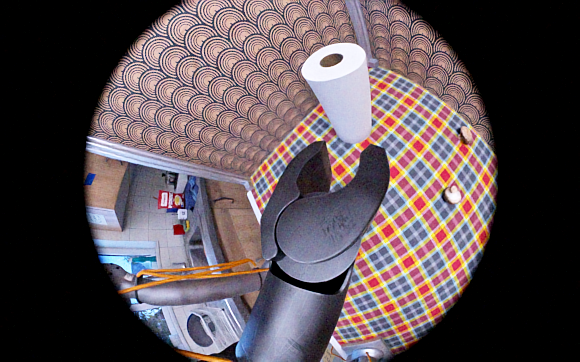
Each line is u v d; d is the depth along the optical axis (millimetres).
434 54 106
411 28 98
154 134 206
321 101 214
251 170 522
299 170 103
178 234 687
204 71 184
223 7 94
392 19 113
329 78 144
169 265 543
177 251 659
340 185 335
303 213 78
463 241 117
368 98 188
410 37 122
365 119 234
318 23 184
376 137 296
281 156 470
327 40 232
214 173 391
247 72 236
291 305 51
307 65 173
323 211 73
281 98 339
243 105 300
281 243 70
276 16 148
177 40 103
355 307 227
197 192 625
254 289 185
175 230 667
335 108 207
